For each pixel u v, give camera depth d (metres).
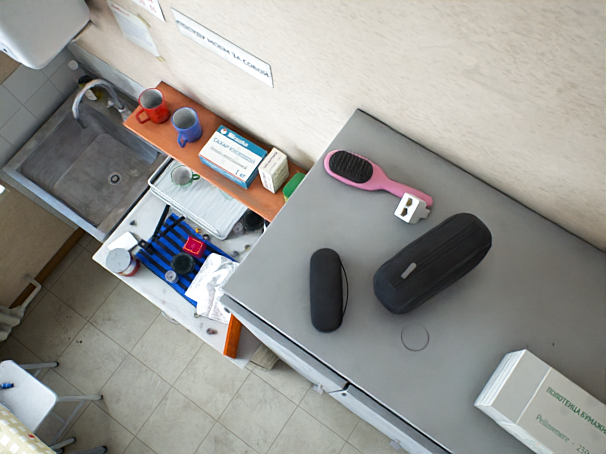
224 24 1.133
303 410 2.602
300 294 0.965
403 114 1.001
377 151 1.051
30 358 2.719
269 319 0.952
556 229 0.990
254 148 1.554
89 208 2.301
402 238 0.993
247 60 1.206
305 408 2.605
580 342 0.924
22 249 2.545
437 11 0.729
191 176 2.017
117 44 1.675
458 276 0.890
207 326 1.889
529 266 0.969
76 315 2.782
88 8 1.499
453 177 1.029
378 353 0.928
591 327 0.932
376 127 1.068
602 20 0.590
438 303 0.953
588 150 0.778
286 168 1.519
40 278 2.802
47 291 2.827
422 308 0.951
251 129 1.580
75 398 2.403
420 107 0.948
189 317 1.901
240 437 2.571
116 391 2.655
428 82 0.873
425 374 0.915
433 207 1.010
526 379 0.818
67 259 2.881
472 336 0.933
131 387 2.659
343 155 1.026
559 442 0.788
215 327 1.887
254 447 2.555
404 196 0.974
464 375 0.912
